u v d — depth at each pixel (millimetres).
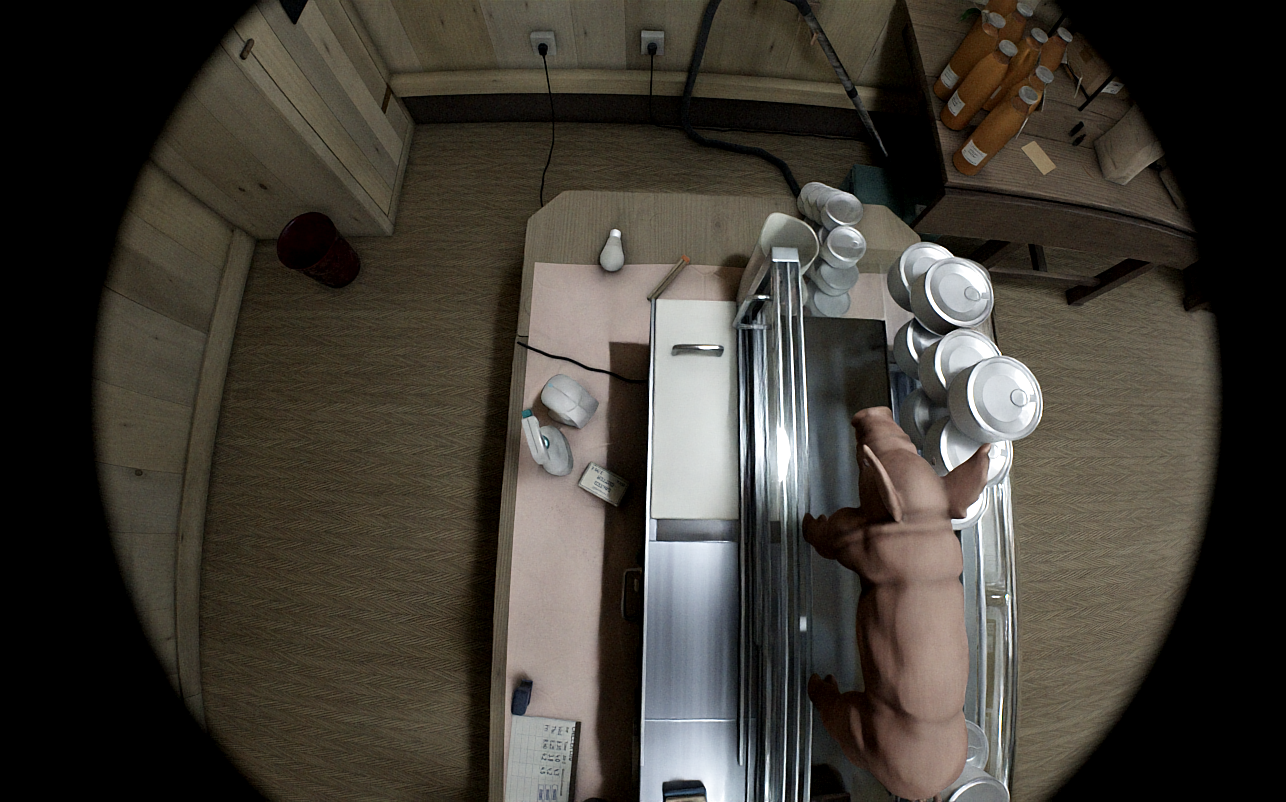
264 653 1645
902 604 381
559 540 1083
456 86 1883
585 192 1263
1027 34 1416
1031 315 2016
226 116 1242
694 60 1718
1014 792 1603
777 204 1272
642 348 1179
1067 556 1805
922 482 401
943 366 518
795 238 981
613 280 1214
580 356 1171
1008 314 2012
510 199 2051
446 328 1925
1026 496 1852
